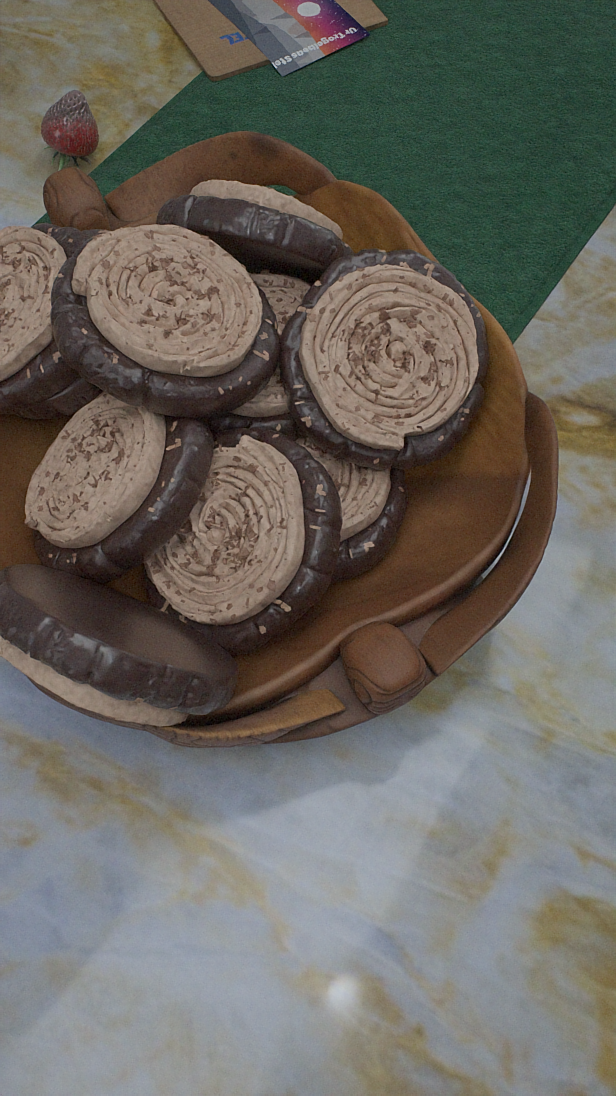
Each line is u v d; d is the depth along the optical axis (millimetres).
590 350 580
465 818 451
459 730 471
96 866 443
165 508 417
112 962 424
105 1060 406
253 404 462
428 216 629
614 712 474
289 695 424
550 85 688
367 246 527
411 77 694
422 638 435
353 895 436
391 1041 408
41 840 449
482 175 646
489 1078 401
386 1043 408
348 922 430
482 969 420
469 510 478
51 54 718
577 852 443
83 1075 404
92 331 417
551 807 453
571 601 502
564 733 469
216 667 386
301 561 417
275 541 416
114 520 422
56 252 459
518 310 590
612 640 492
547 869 440
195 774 463
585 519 525
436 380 449
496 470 475
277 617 421
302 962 423
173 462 422
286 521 414
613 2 731
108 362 414
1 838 450
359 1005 414
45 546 456
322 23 717
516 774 460
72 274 430
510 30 717
